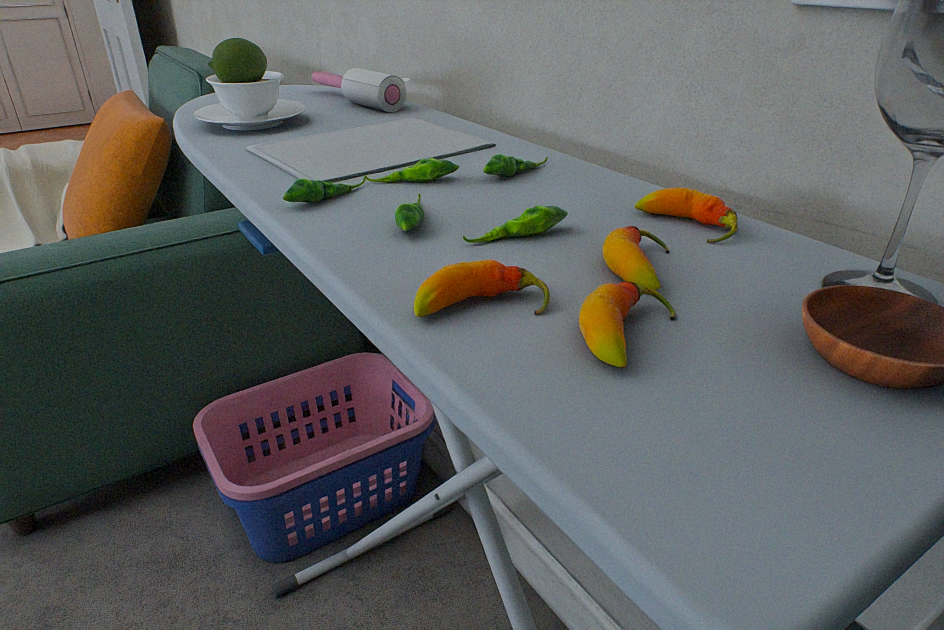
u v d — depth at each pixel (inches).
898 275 18.42
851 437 12.30
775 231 21.34
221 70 32.12
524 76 34.57
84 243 47.82
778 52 22.71
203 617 47.47
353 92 38.09
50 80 175.12
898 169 20.53
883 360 12.96
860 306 15.69
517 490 48.52
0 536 54.13
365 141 31.04
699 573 9.62
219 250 51.22
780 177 23.95
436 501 31.18
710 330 15.78
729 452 11.94
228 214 53.03
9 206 63.91
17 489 49.78
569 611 45.73
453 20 38.61
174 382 53.50
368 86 36.89
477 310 16.71
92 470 52.44
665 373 14.18
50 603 48.53
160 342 51.33
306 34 58.30
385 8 45.03
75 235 54.88
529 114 35.11
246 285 53.49
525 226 20.59
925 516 10.62
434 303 16.00
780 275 18.45
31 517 53.97
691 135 26.72
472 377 14.07
